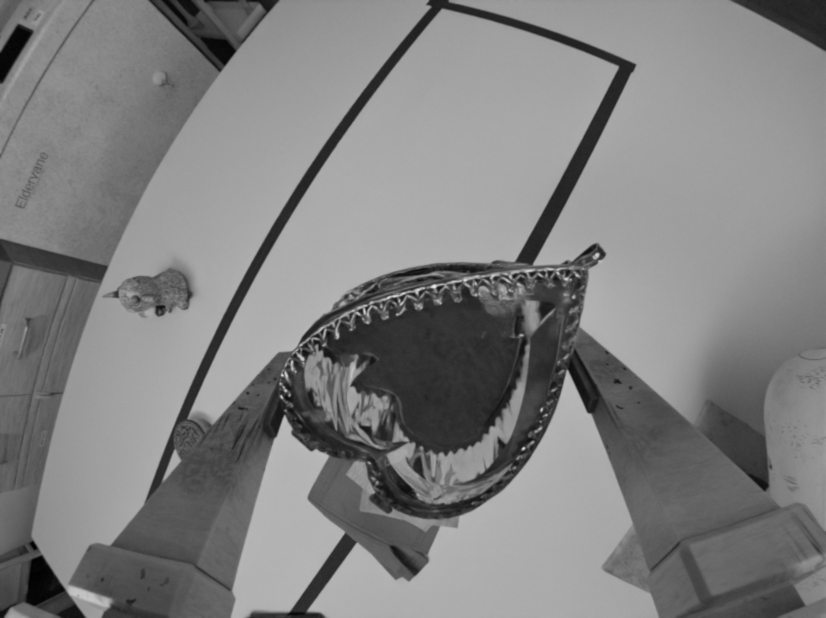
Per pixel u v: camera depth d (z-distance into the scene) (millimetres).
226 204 559
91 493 573
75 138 519
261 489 490
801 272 365
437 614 418
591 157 447
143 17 502
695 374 389
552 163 457
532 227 454
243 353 519
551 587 393
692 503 52
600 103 451
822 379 178
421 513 110
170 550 55
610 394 81
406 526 439
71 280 717
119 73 529
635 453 65
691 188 413
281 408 99
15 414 667
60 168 520
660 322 407
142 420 554
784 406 204
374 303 89
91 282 775
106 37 466
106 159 603
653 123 432
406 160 500
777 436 207
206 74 708
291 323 507
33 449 744
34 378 698
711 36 422
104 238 686
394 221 493
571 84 463
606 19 462
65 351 768
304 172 533
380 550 425
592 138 449
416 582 430
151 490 536
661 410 74
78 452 592
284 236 526
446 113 497
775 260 376
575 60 466
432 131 497
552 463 416
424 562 422
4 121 386
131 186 692
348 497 452
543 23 484
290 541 472
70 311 745
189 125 611
